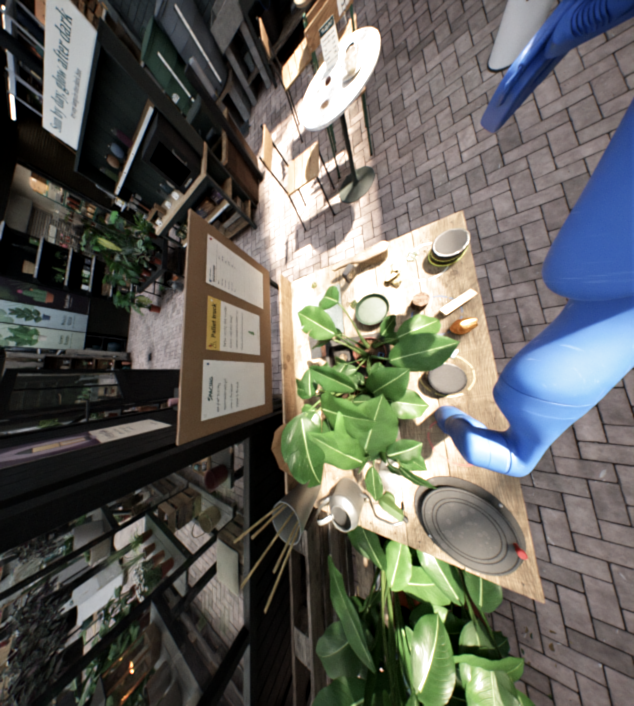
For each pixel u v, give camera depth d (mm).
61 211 7644
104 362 5147
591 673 836
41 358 4245
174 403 1451
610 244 141
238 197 2437
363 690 631
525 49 204
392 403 477
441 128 1397
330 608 1012
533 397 238
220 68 2546
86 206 7110
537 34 197
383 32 1758
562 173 1030
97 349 5510
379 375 444
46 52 1341
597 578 852
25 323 4339
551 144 1065
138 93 1559
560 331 220
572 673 863
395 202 1540
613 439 862
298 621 886
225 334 630
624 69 945
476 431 369
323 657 770
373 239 1617
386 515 698
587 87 1009
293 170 1646
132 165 2070
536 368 232
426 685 581
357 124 1825
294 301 1065
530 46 202
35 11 3525
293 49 2525
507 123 1184
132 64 1378
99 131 1779
